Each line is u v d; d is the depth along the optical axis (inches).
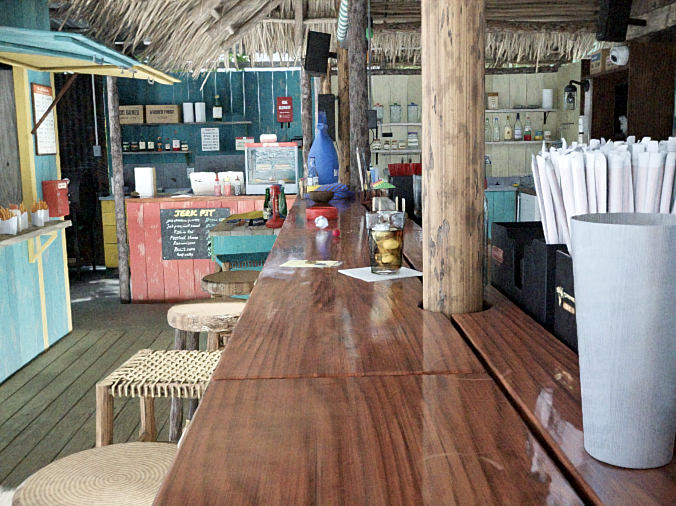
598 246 19.79
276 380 28.96
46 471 53.71
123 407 157.15
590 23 211.48
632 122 181.74
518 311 39.98
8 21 180.77
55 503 48.81
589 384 20.98
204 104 328.96
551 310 38.00
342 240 70.96
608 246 19.56
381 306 41.74
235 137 336.07
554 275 37.74
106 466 54.36
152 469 53.71
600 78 209.31
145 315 242.94
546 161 34.98
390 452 21.99
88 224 316.10
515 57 338.86
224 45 198.46
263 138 265.85
